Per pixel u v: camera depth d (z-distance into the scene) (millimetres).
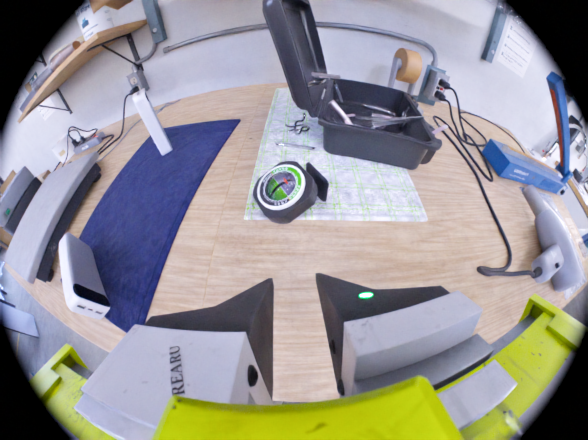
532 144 541
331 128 264
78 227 269
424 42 367
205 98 534
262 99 480
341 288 71
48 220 198
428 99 490
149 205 280
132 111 590
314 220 258
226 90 557
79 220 280
